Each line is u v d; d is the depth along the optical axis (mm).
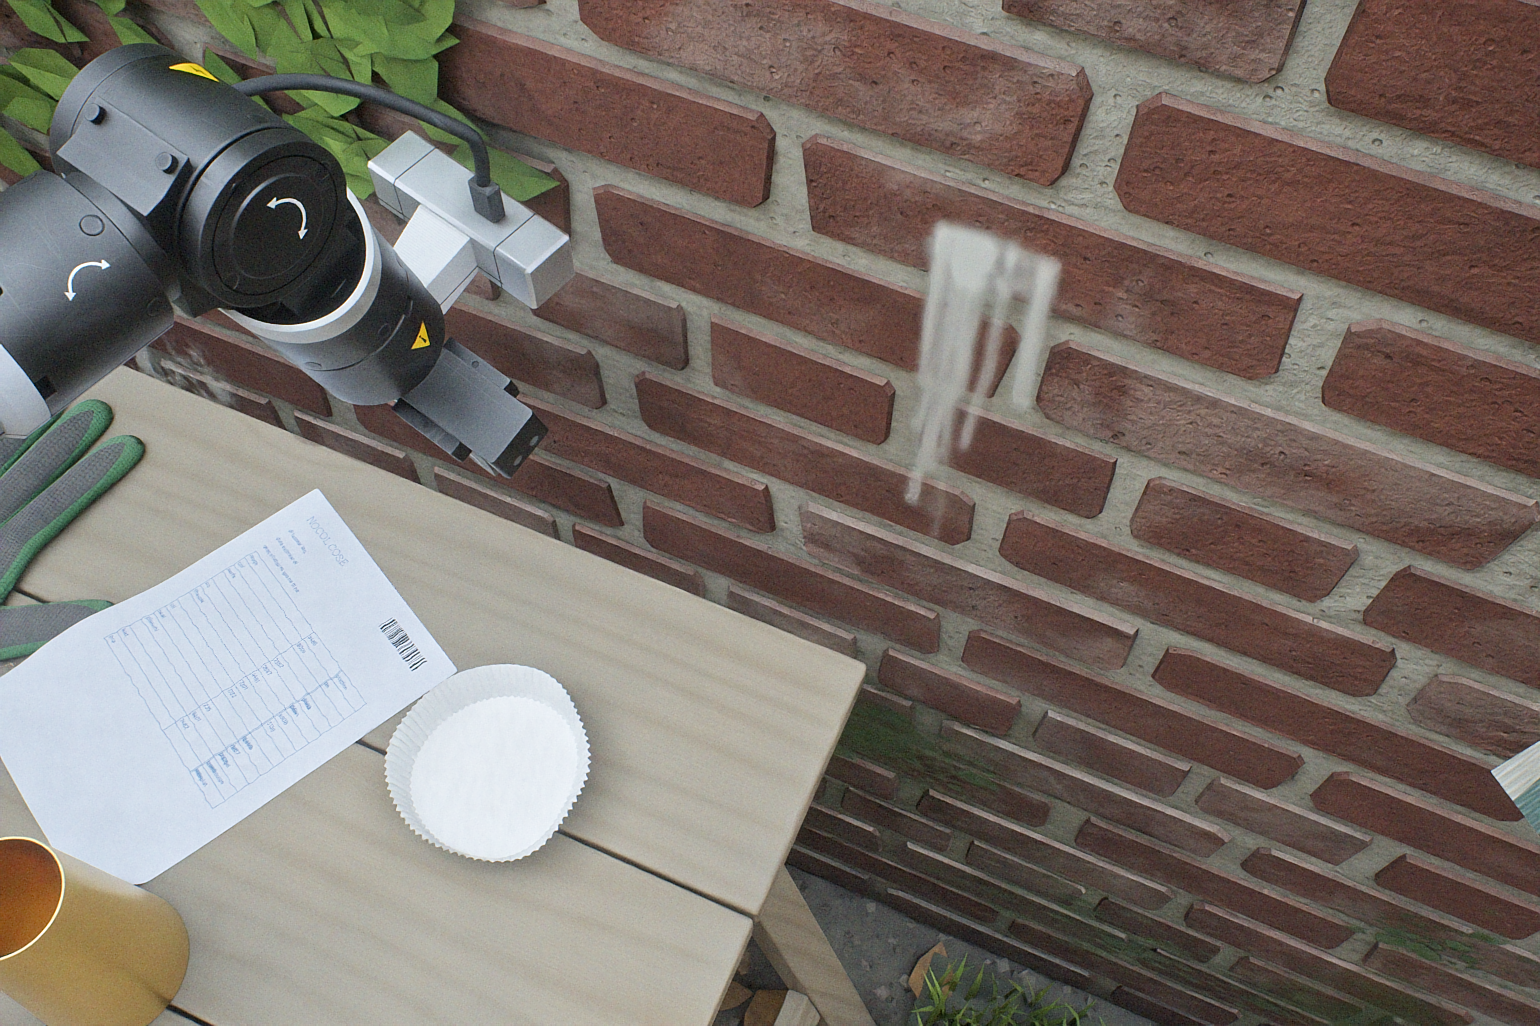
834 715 757
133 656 765
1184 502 688
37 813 720
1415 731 774
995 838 1161
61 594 785
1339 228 515
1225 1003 1270
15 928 653
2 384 393
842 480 802
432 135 685
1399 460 602
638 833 722
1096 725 927
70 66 769
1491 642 679
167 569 794
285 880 707
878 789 1178
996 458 723
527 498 1005
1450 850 860
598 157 662
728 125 602
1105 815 1028
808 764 742
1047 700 920
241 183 420
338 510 815
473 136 523
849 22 530
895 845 1290
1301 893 1002
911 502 791
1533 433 558
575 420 872
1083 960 1325
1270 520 672
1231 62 477
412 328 539
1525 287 502
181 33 719
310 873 709
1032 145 542
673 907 703
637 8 568
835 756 1156
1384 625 703
